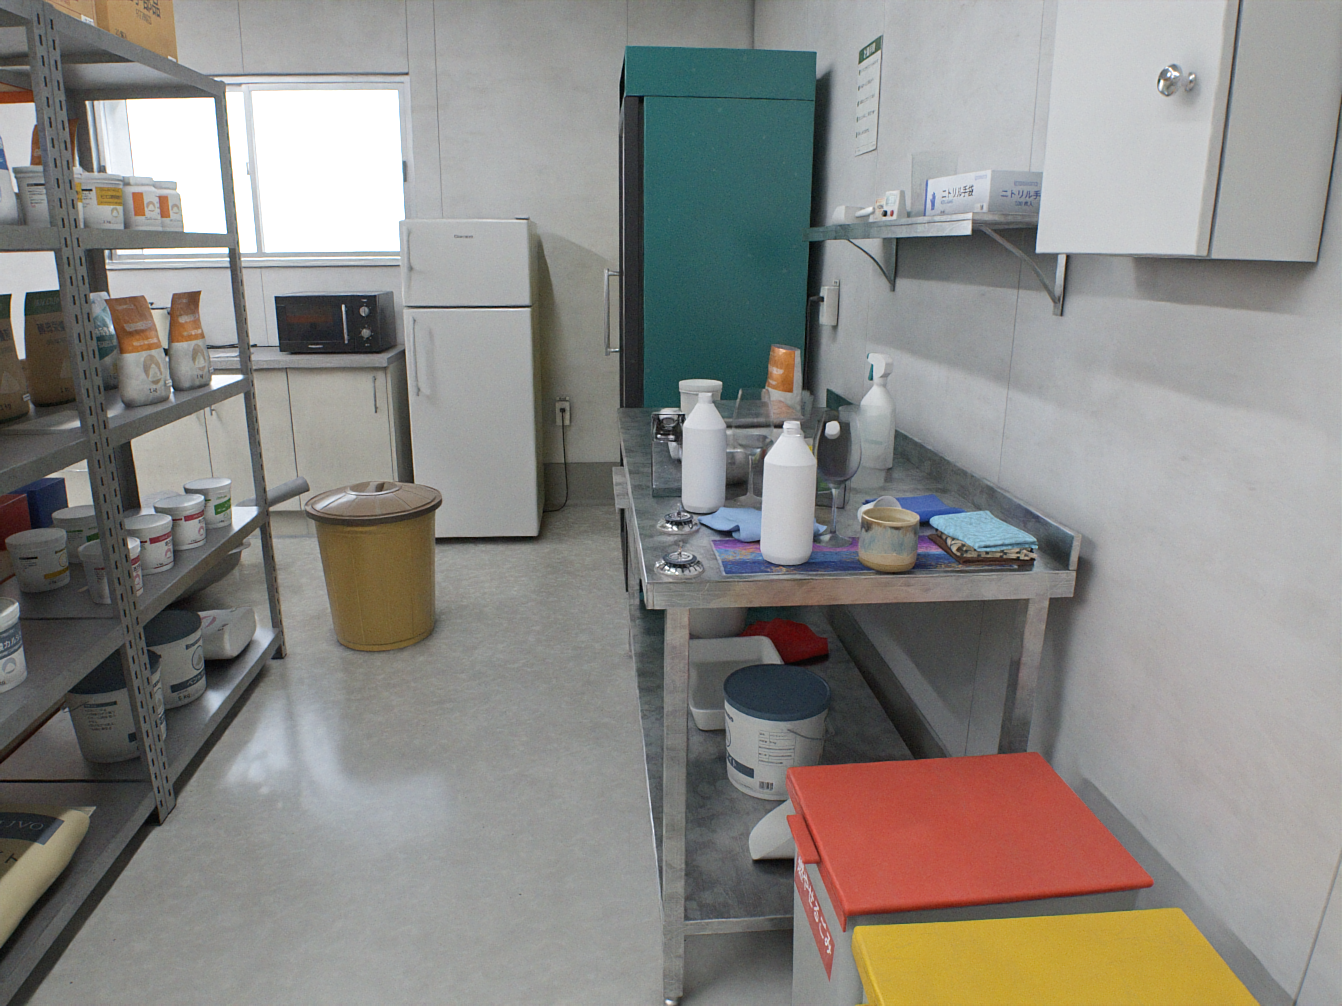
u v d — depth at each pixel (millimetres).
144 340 2199
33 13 1595
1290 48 876
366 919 1807
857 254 2676
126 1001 1572
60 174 1704
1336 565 930
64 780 2085
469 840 2068
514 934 1777
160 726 2102
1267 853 1029
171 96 2506
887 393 2024
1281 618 1012
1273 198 919
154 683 2214
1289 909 990
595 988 1643
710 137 2881
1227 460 1103
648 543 1519
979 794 1284
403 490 3055
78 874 1759
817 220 3141
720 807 1869
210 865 1954
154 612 2095
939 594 1390
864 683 2417
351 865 1971
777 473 1373
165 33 2310
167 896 1850
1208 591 1142
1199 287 1147
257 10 4053
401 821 2133
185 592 3318
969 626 1910
